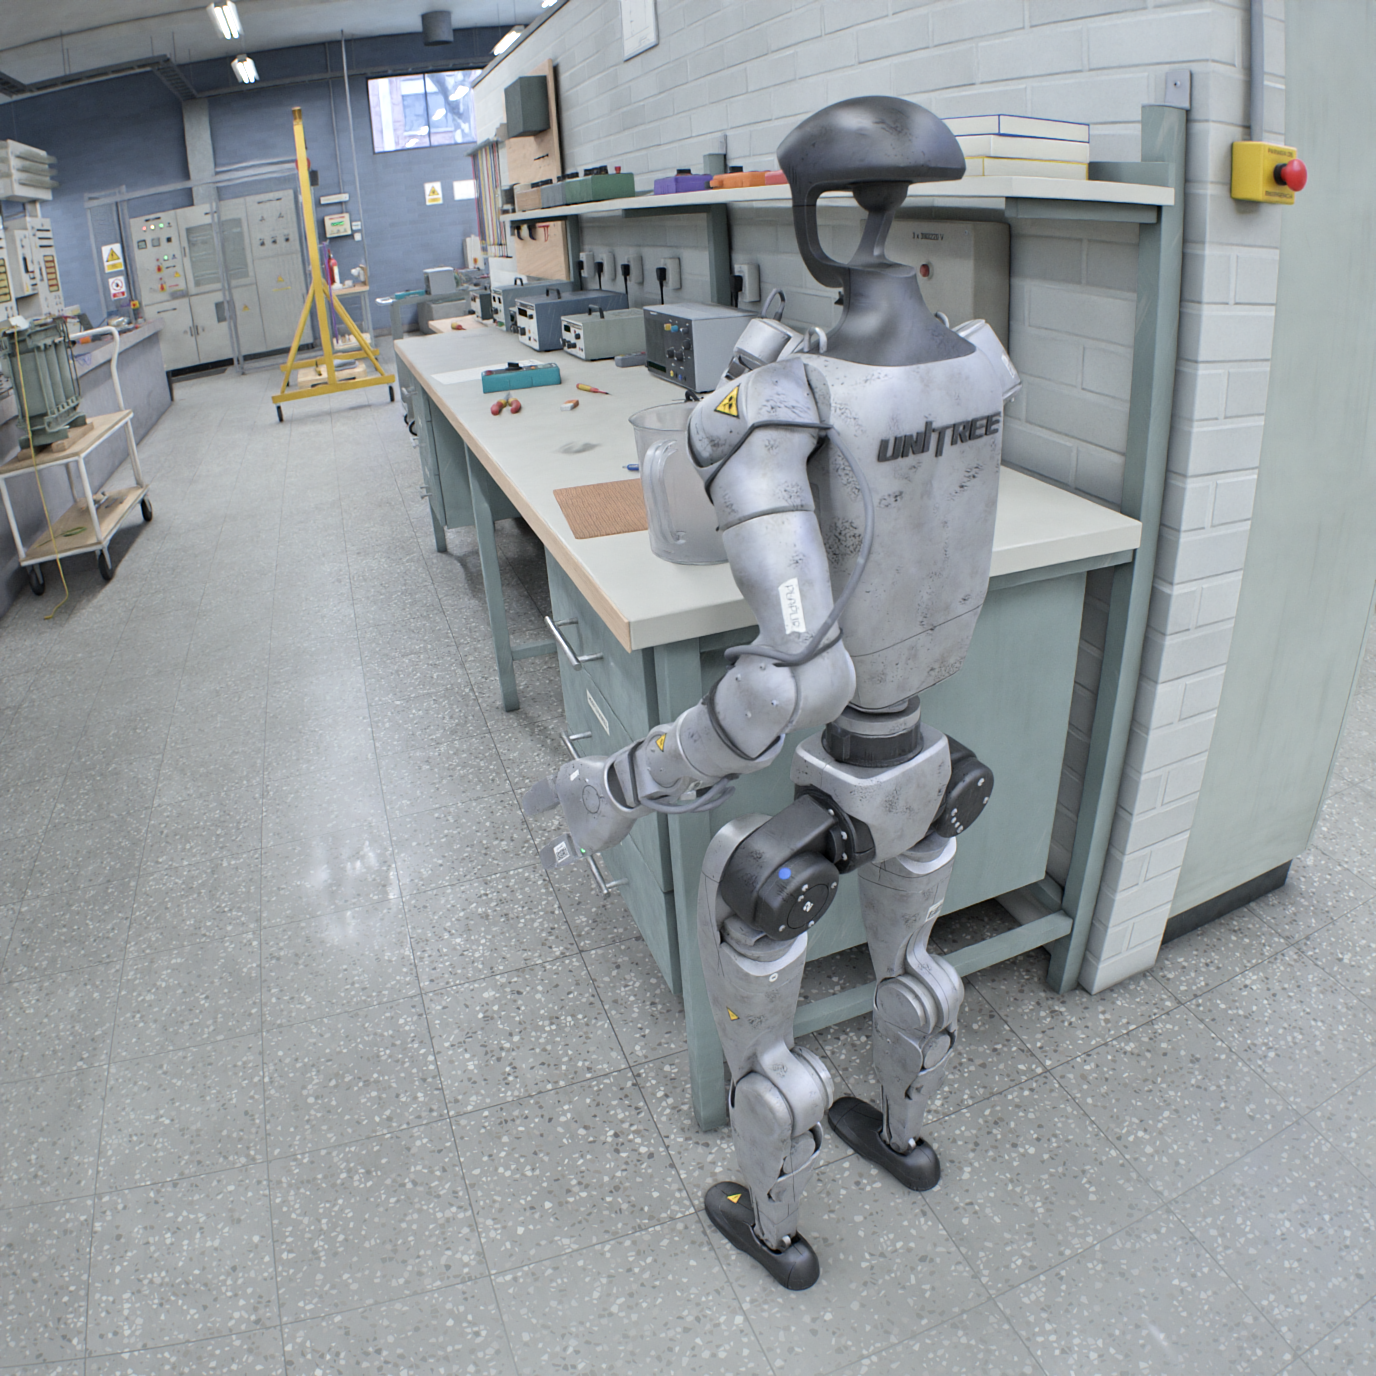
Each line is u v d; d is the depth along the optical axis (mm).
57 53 7056
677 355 2042
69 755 2542
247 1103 1460
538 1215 1279
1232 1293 1050
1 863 2071
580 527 1256
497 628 2525
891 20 1472
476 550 3850
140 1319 1086
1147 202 993
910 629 793
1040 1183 1263
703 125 2298
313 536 4206
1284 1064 1382
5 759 2538
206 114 9651
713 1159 1358
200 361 10757
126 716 2742
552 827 2146
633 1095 1476
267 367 9953
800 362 694
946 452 736
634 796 792
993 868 1455
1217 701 1376
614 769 858
